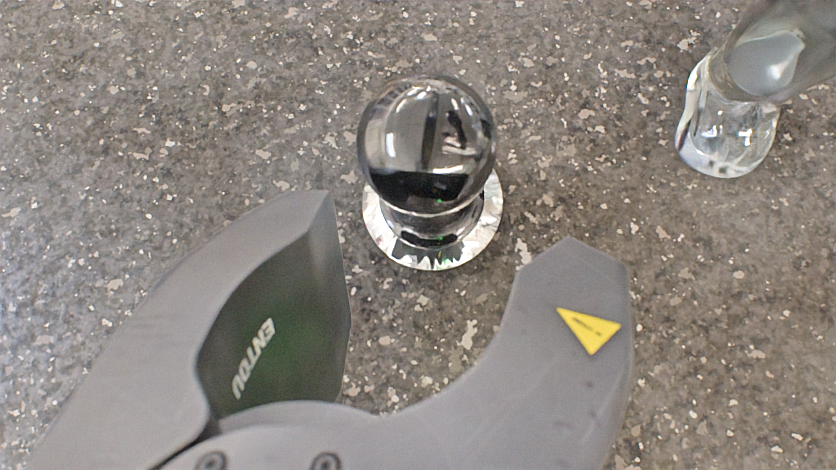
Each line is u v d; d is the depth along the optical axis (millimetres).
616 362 90
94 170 227
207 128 229
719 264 205
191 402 81
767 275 204
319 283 135
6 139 232
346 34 237
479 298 206
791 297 201
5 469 199
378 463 73
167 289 101
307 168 222
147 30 242
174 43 240
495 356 88
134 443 76
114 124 231
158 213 221
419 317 206
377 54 234
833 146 215
